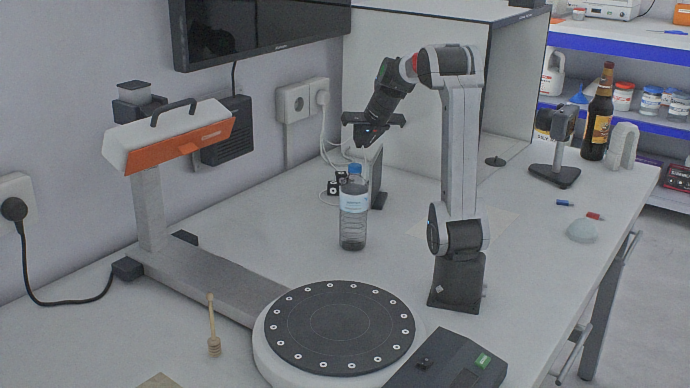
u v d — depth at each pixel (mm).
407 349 857
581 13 3056
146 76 1156
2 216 946
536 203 1427
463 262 1007
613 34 2777
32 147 1002
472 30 1354
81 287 1073
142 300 1042
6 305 1017
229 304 980
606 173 1605
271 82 1458
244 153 1356
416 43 1447
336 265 1160
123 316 1000
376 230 1291
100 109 1092
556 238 1273
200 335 960
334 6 1422
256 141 1470
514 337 970
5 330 956
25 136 987
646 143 3490
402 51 1477
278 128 1526
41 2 949
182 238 1184
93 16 1031
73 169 1078
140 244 1135
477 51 982
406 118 1536
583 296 1078
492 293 1083
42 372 871
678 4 3116
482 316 1020
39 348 919
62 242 1098
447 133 964
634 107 3074
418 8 1504
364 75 1566
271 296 1003
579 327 1164
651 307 2328
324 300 959
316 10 1371
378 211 1373
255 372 885
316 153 1692
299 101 1522
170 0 1067
